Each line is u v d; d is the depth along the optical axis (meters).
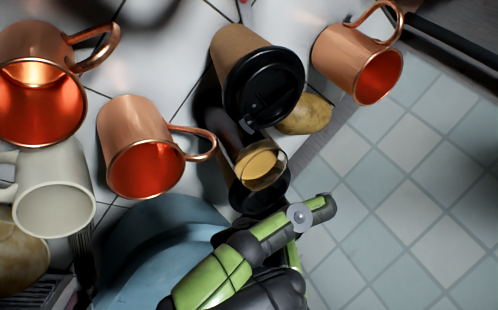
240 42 0.356
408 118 0.517
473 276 0.401
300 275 0.173
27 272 0.426
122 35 0.358
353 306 0.489
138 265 0.408
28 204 0.361
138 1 0.345
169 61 0.399
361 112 0.573
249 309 0.153
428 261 0.441
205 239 0.438
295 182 0.621
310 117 0.463
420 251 0.452
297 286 0.168
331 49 0.450
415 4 0.526
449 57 0.500
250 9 0.399
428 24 0.497
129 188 0.373
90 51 0.352
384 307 0.460
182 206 0.498
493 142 0.429
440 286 0.422
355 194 0.537
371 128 0.553
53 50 0.271
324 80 0.536
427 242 0.449
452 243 0.428
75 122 0.290
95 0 0.325
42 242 0.413
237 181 0.425
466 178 0.439
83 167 0.364
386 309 0.458
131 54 0.374
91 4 0.326
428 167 0.477
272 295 0.159
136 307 0.556
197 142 0.493
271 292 0.160
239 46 0.351
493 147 0.427
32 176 0.319
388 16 0.517
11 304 0.552
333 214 0.199
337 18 0.474
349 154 0.565
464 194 0.436
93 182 0.453
